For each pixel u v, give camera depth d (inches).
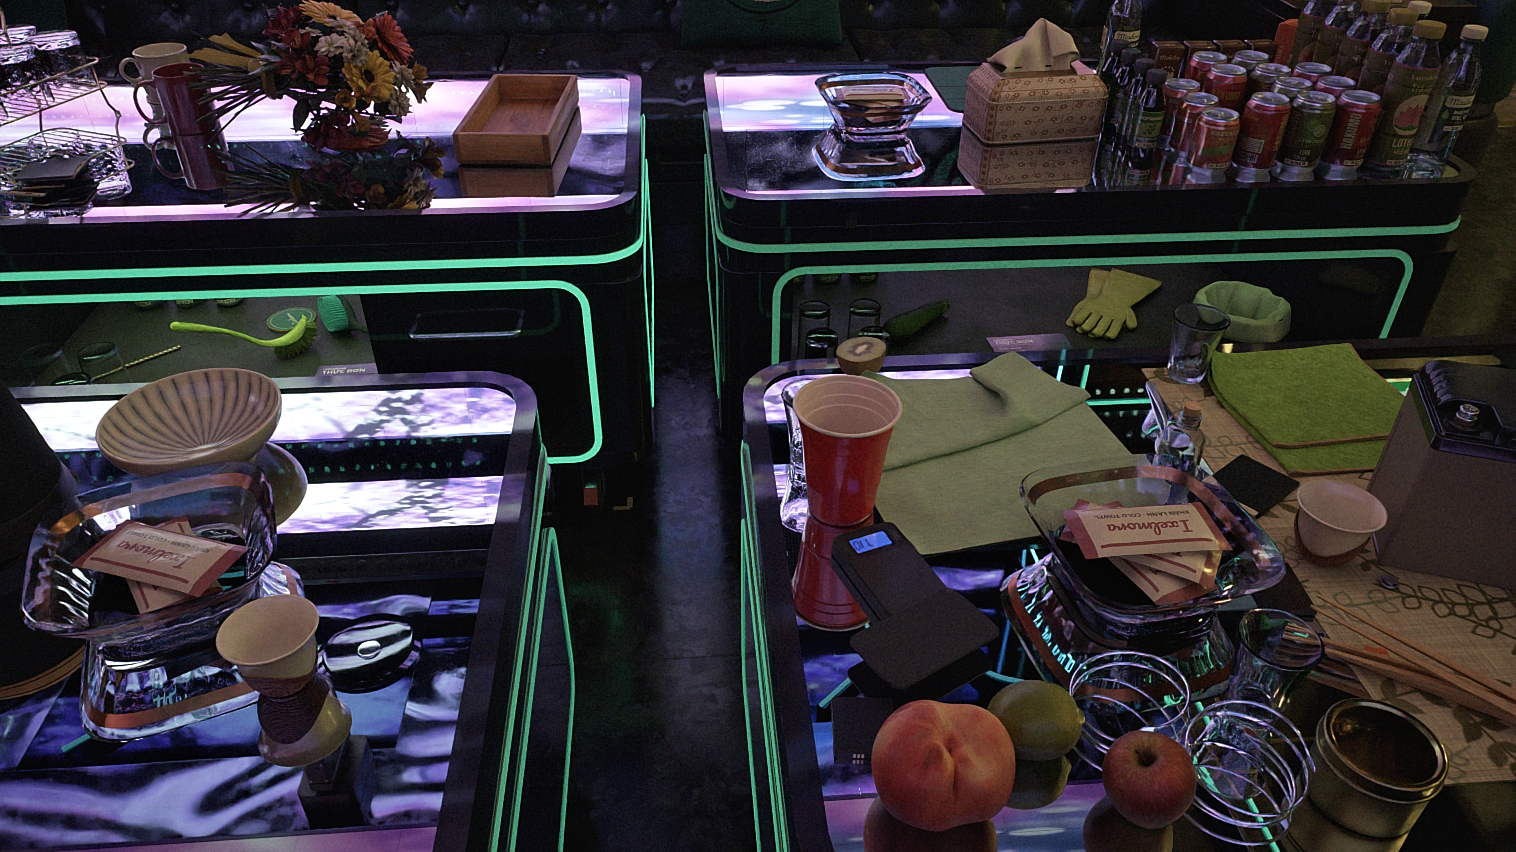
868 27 119.94
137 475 38.40
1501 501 34.35
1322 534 35.76
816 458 36.77
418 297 63.10
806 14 110.83
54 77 68.63
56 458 39.21
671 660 64.38
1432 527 35.59
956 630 33.29
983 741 27.20
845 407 38.76
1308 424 43.44
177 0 113.50
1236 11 107.12
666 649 65.10
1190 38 116.79
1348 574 36.64
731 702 61.79
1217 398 45.54
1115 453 42.24
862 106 71.40
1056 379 46.64
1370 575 36.61
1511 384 34.95
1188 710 30.84
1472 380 35.13
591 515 75.40
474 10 115.77
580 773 57.72
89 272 60.34
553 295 63.74
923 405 44.91
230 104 67.98
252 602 31.95
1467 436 33.57
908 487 40.37
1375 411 44.25
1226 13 109.05
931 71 82.65
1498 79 103.13
